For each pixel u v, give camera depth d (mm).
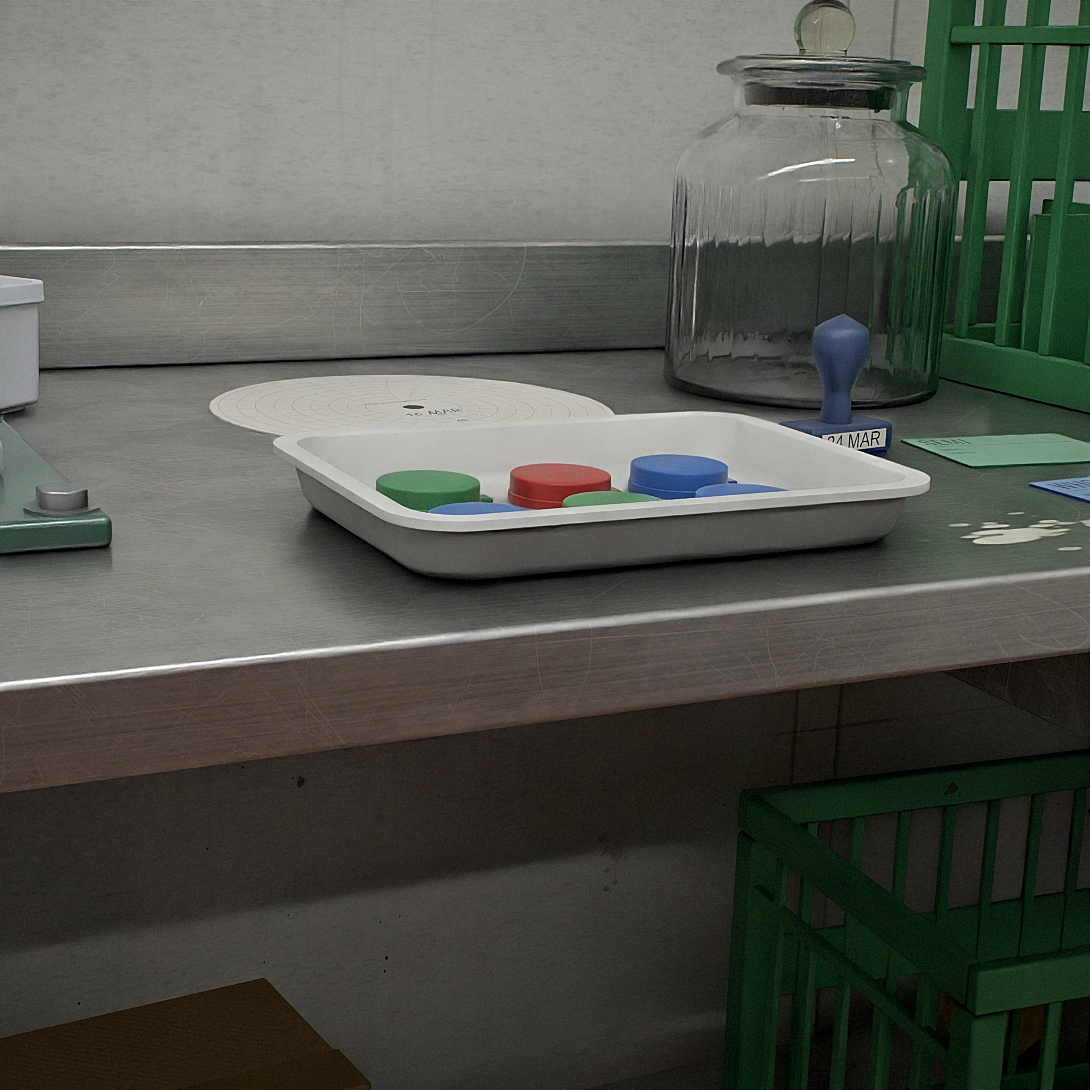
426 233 1359
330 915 1457
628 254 1392
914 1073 1189
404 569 781
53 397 1134
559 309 1377
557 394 1200
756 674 760
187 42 1254
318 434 897
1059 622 825
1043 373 1236
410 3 1314
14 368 1071
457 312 1343
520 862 1522
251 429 1054
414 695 694
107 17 1228
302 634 688
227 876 1411
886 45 1491
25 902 1346
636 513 771
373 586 754
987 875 1476
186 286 1253
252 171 1293
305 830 1430
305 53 1290
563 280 1373
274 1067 1133
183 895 1399
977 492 967
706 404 1193
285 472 954
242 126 1283
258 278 1273
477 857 1503
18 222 1234
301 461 836
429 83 1334
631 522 781
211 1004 1206
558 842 1533
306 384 1202
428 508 848
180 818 1383
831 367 1024
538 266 1362
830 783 1398
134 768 653
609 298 1393
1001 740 1718
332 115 1309
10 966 1353
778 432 947
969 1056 1128
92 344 1235
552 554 772
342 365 1291
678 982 1621
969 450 1067
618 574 786
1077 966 1139
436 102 1339
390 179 1338
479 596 746
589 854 1549
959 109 1310
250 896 1423
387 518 750
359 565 785
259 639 681
